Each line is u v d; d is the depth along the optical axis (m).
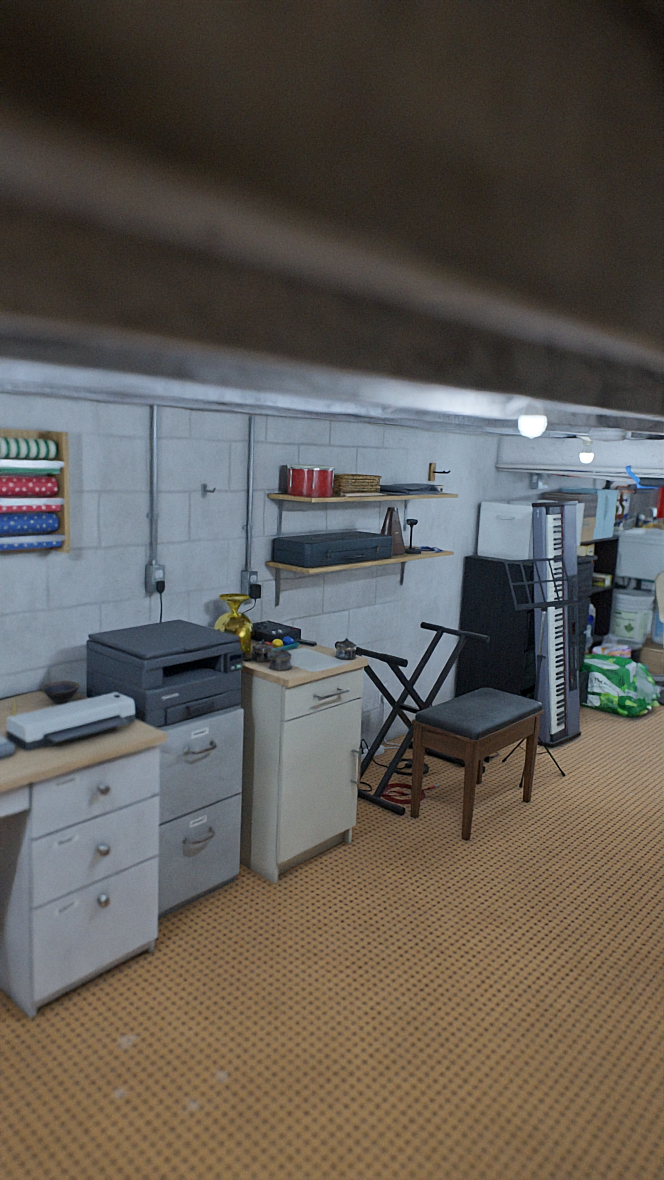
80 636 2.842
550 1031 2.253
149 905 2.451
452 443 4.416
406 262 0.470
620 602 6.001
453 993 2.384
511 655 4.527
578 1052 2.182
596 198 0.627
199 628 2.855
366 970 2.467
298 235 0.410
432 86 0.460
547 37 0.544
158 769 2.394
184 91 0.344
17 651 2.673
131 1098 1.968
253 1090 2.004
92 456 2.769
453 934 2.668
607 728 4.756
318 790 3.001
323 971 2.453
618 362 1.772
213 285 0.920
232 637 2.750
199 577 3.208
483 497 4.749
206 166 0.357
